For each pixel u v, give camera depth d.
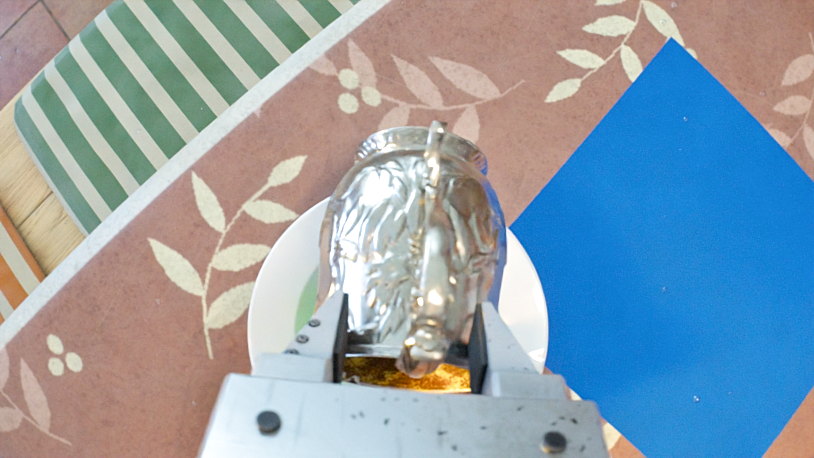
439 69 0.411
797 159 0.410
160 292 0.401
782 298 0.403
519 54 0.414
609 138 0.411
